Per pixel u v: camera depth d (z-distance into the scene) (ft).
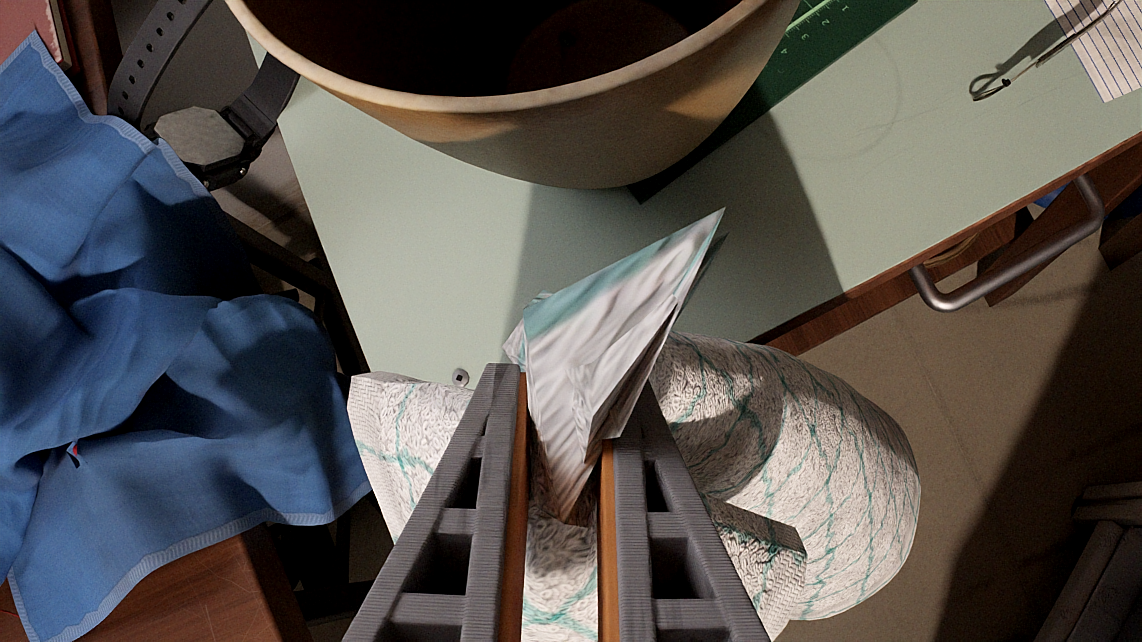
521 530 0.317
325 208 1.161
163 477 0.936
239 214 3.259
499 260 1.105
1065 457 3.070
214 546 0.961
